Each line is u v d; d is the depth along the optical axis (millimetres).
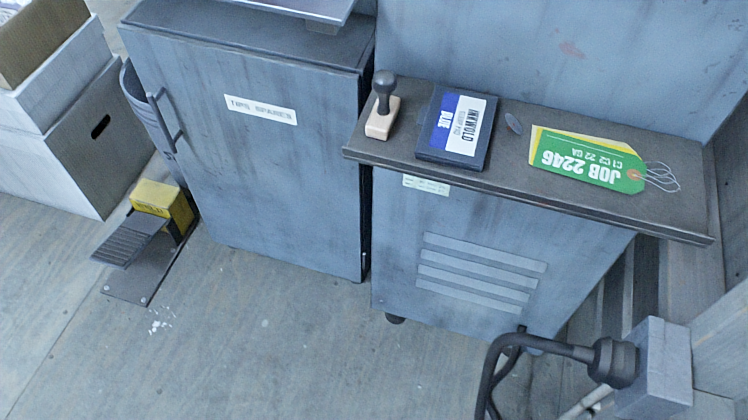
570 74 592
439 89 630
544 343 693
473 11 566
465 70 631
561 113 630
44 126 1201
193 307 1355
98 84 1327
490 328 1171
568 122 622
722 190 920
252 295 1378
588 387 1256
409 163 566
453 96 623
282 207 1145
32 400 1212
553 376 1271
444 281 1061
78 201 1431
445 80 652
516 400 1236
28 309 1341
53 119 1222
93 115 1338
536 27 558
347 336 1319
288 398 1229
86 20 1245
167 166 1532
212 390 1236
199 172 1131
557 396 1243
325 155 952
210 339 1307
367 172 1025
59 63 1191
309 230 1191
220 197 1192
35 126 1180
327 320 1343
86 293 1371
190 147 1063
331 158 954
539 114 629
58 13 1161
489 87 641
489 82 635
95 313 1340
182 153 1090
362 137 602
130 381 1243
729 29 498
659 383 614
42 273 1401
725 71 533
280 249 1312
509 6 549
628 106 603
